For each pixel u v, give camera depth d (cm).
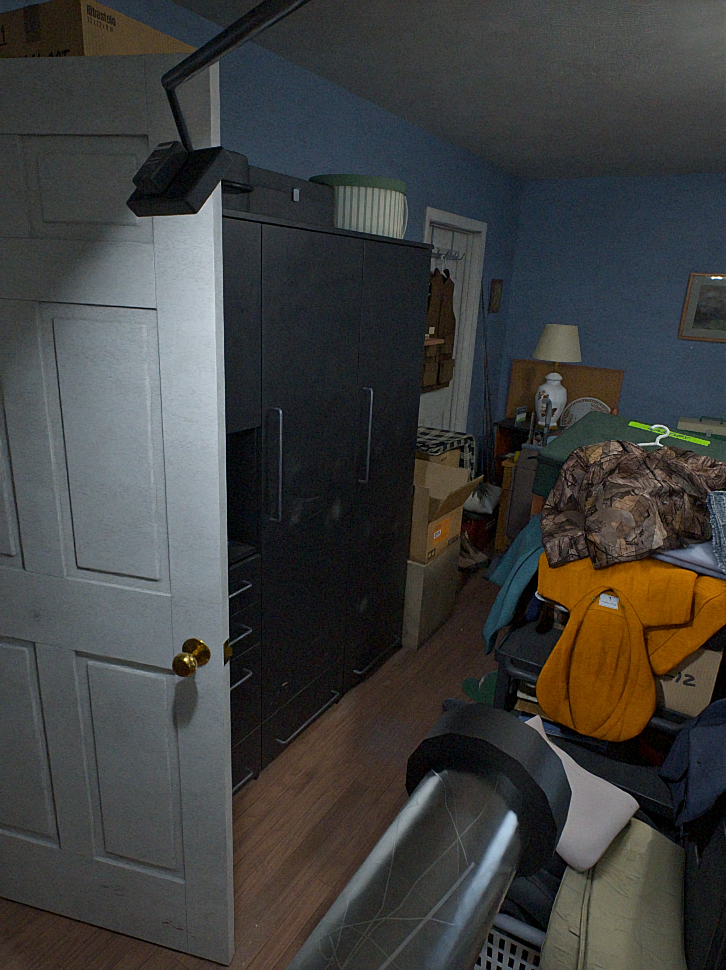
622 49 200.9
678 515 176.9
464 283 415.4
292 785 221.9
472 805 12.5
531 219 450.9
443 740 14.1
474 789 12.9
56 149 110.5
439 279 371.7
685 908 148.0
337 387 213.0
